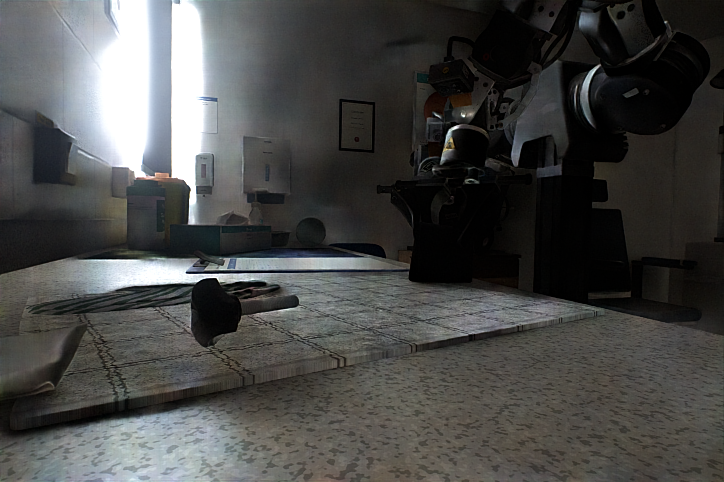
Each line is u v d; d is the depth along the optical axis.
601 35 0.527
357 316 0.336
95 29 1.065
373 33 2.991
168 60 2.284
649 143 3.771
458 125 0.576
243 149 2.652
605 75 0.606
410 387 0.204
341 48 2.929
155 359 0.225
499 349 0.269
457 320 0.329
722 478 0.134
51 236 0.741
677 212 3.842
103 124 1.143
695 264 2.630
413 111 3.098
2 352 0.226
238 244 0.963
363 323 0.313
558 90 0.681
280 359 0.228
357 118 2.973
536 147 0.763
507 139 0.828
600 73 0.618
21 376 0.177
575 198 0.718
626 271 2.954
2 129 0.606
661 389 0.208
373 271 0.680
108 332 0.276
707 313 2.782
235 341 0.261
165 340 0.260
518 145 0.775
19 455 0.140
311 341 0.264
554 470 0.137
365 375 0.219
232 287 0.425
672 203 3.882
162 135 2.050
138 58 2.349
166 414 0.171
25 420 0.157
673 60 0.549
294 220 2.889
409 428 0.163
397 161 3.086
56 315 0.321
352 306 0.376
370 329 0.296
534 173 3.433
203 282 0.245
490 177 0.541
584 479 0.133
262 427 0.162
